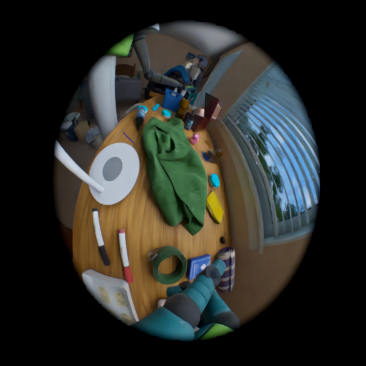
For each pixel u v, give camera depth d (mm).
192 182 213
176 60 874
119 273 57
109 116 171
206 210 273
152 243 143
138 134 233
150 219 166
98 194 92
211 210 269
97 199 87
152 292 71
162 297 72
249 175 275
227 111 469
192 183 212
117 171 141
